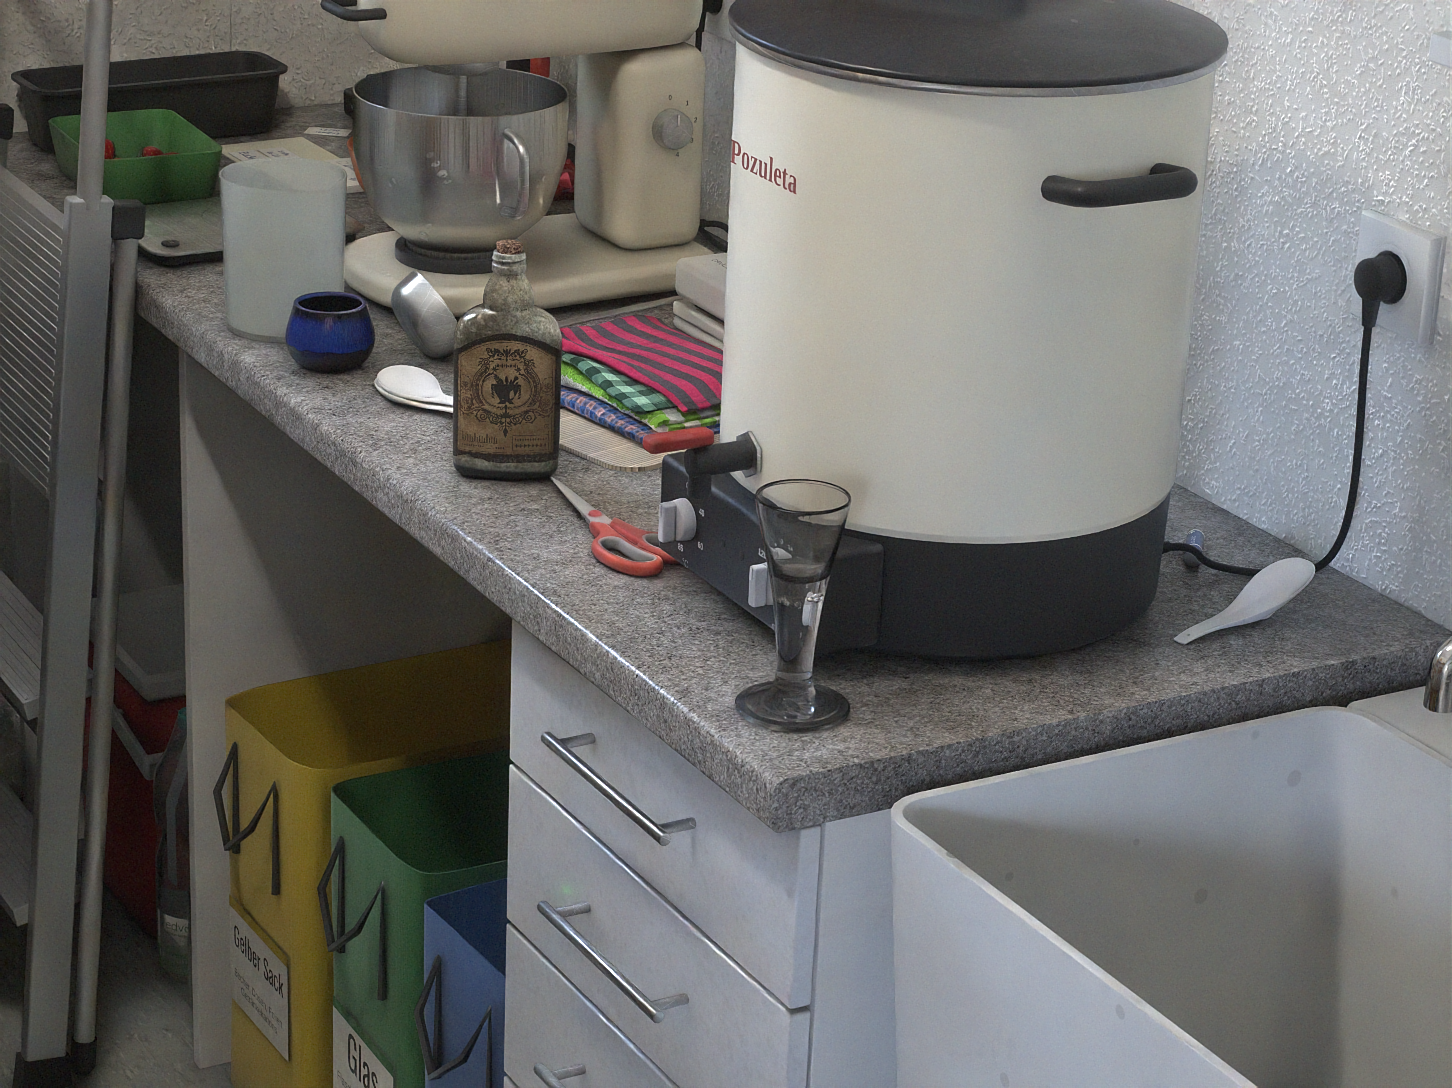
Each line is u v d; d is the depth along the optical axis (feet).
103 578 10.671
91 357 10.370
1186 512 8.799
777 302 7.582
